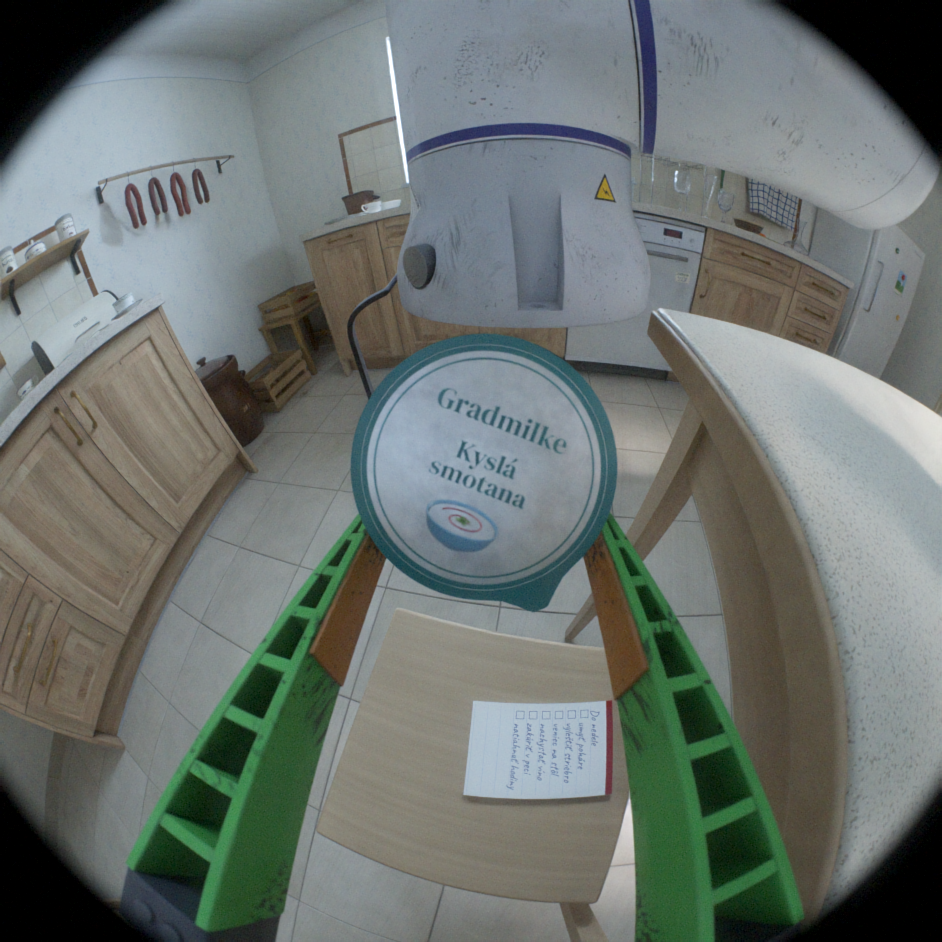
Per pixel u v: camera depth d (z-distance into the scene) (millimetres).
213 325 1274
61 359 375
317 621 52
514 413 73
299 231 1526
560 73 60
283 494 1130
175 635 699
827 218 579
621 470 1060
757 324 998
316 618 53
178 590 825
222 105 545
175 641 683
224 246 1153
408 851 154
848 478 67
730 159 74
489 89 72
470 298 151
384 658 310
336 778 210
